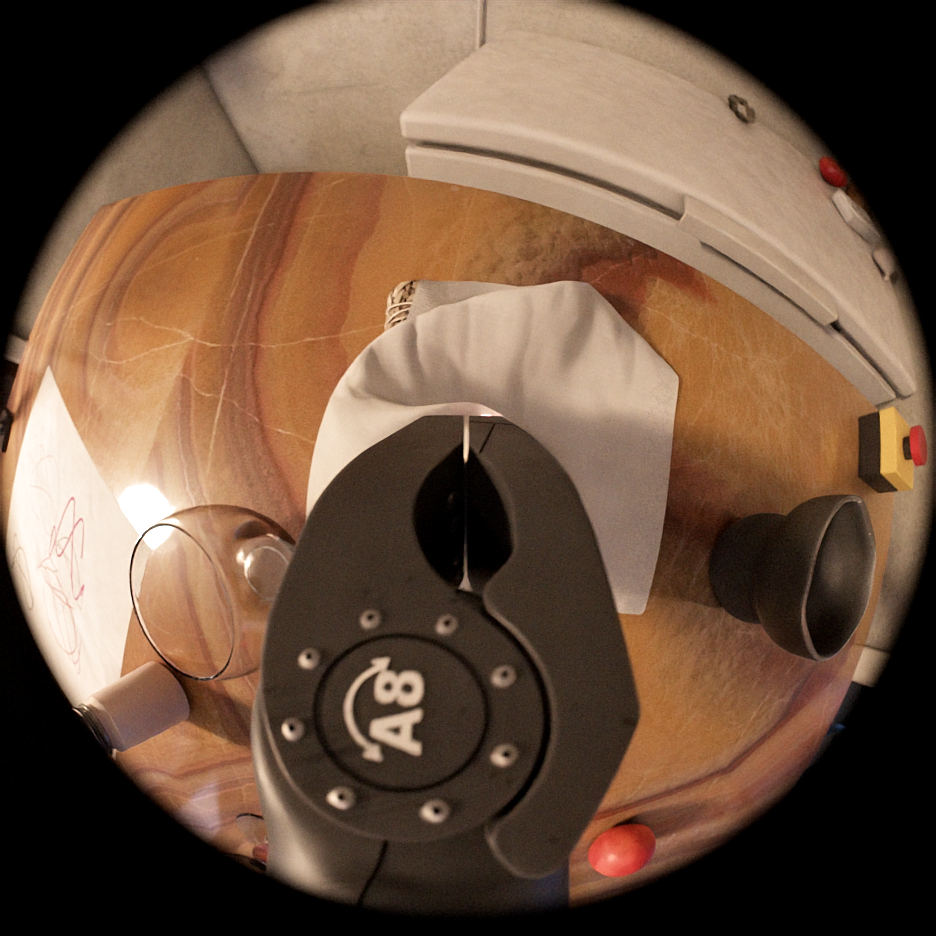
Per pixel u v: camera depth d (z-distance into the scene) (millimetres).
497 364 187
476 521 114
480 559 120
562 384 200
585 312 186
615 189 320
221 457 202
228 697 175
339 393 153
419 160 347
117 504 195
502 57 308
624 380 204
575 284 185
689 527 196
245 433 204
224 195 243
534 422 201
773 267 257
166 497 197
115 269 236
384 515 73
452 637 51
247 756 165
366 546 66
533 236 227
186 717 160
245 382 210
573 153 277
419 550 66
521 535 69
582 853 149
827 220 273
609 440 203
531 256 224
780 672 174
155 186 596
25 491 193
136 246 239
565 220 230
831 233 268
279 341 214
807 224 264
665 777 163
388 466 89
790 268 254
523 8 315
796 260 253
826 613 118
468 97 278
